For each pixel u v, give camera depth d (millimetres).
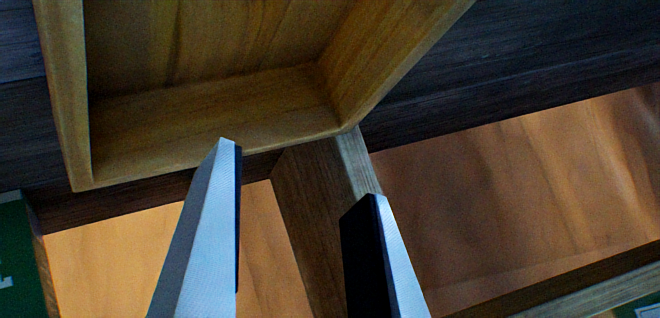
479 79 538
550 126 860
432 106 571
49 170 418
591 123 878
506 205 809
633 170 879
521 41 476
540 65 558
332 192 458
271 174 607
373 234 131
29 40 265
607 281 438
